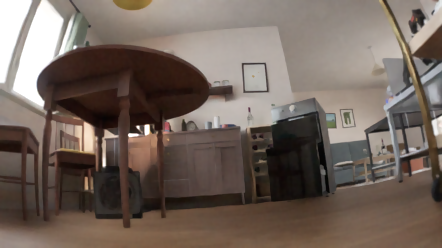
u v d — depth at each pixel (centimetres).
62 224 92.1
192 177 265.9
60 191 219.7
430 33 45.8
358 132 593.1
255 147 283.1
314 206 132.0
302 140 213.6
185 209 267.6
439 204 43.6
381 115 600.7
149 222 122.6
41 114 204.0
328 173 214.2
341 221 64.0
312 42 406.3
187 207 300.8
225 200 300.9
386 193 115.1
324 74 532.8
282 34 383.3
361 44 405.7
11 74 158.8
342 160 558.7
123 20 315.0
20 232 54.9
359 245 35.0
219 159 269.4
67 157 157.8
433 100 176.0
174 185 265.4
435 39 47.3
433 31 44.3
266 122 323.8
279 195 197.8
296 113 229.6
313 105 221.2
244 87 335.9
